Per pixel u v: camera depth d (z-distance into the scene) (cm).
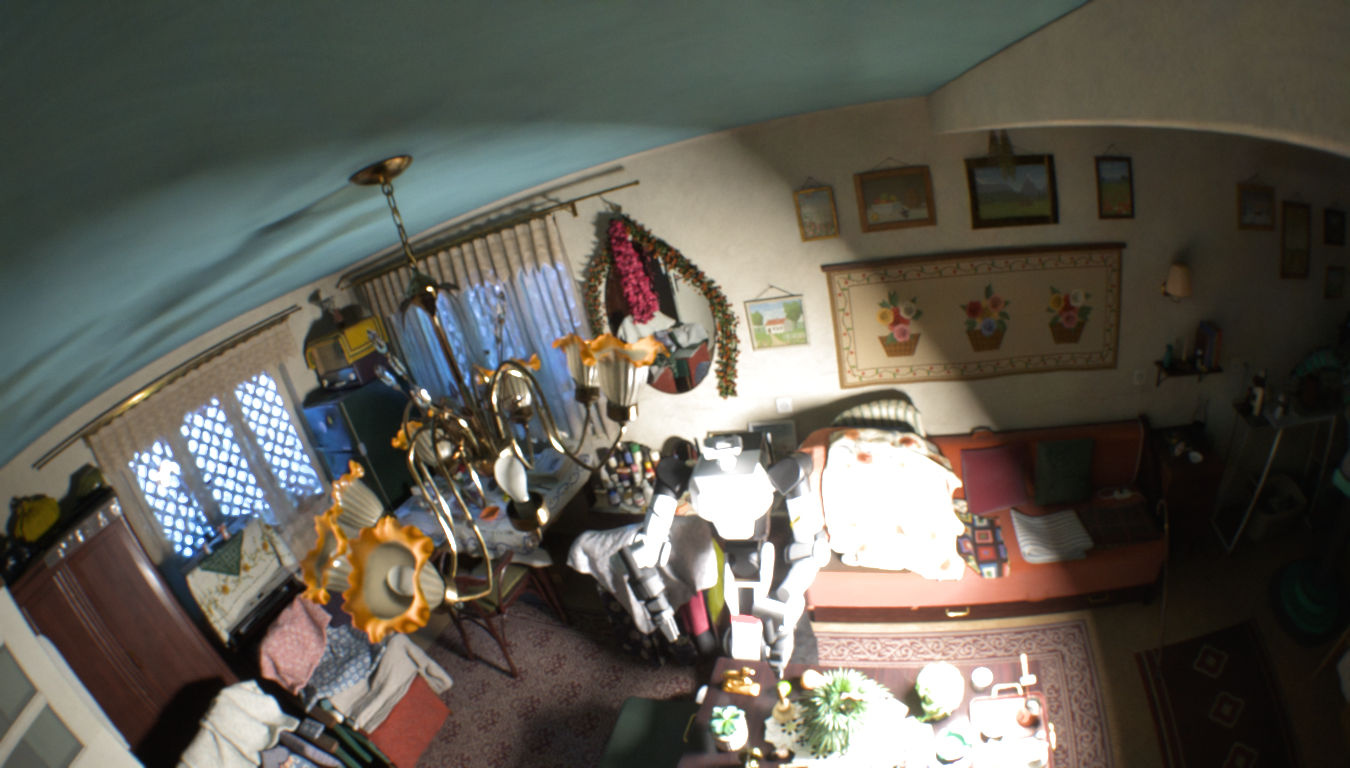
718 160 226.1
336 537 73.6
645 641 228.7
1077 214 171.3
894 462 195.5
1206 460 153.8
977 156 181.2
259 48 20.1
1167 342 170.9
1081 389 202.6
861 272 224.5
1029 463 215.6
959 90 119.4
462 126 67.5
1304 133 9.8
